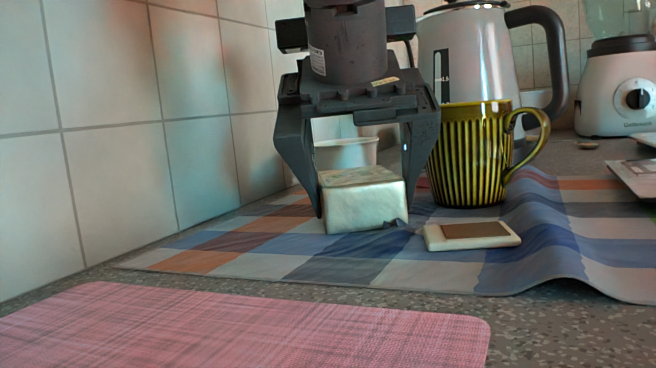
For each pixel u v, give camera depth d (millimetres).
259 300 245
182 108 429
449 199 403
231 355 190
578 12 1012
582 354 167
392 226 350
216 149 474
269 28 573
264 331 209
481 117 375
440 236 307
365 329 202
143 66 386
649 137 630
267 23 569
